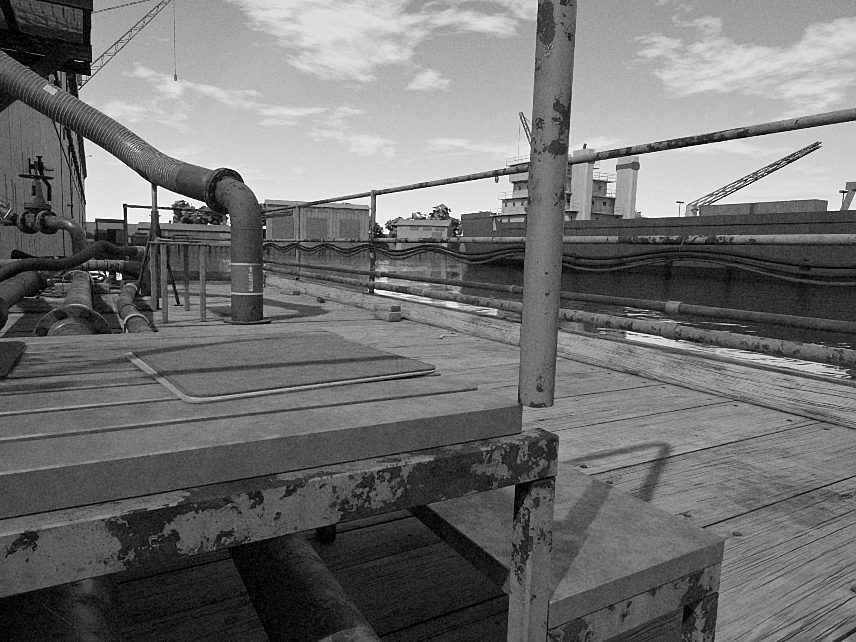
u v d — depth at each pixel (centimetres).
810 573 102.7
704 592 71.3
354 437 46.7
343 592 61.9
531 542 55.4
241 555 72.0
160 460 39.5
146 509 37.6
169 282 768.5
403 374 65.4
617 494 84.4
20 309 424.3
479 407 53.3
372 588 93.9
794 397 209.7
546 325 52.9
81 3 575.4
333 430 45.7
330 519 44.3
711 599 72.0
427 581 96.4
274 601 61.2
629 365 273.9
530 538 55.4
